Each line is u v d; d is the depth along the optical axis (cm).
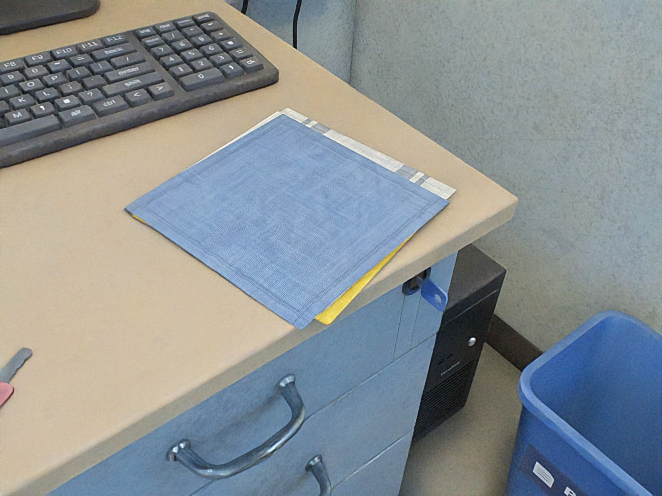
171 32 75.7
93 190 60.8
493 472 128.9
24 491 42.4
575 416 120.5
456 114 131.3
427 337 75.8
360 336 66.1
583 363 111.8
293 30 126.4
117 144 65.5
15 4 80.6
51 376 47.4
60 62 70.3
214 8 85.4
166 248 56.4
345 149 66.3
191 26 77.4
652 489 115.2
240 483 66.9
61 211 58.7
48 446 43.8
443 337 111.9
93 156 64.1
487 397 140.4
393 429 84.0
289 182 62.4
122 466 53.3
